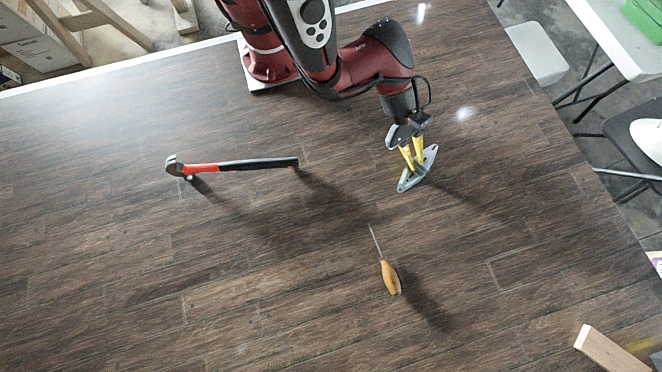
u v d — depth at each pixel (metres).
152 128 0.759
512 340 0.593
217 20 1.872
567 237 0.656
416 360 0.584
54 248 0.665
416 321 0.606
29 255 0.661
